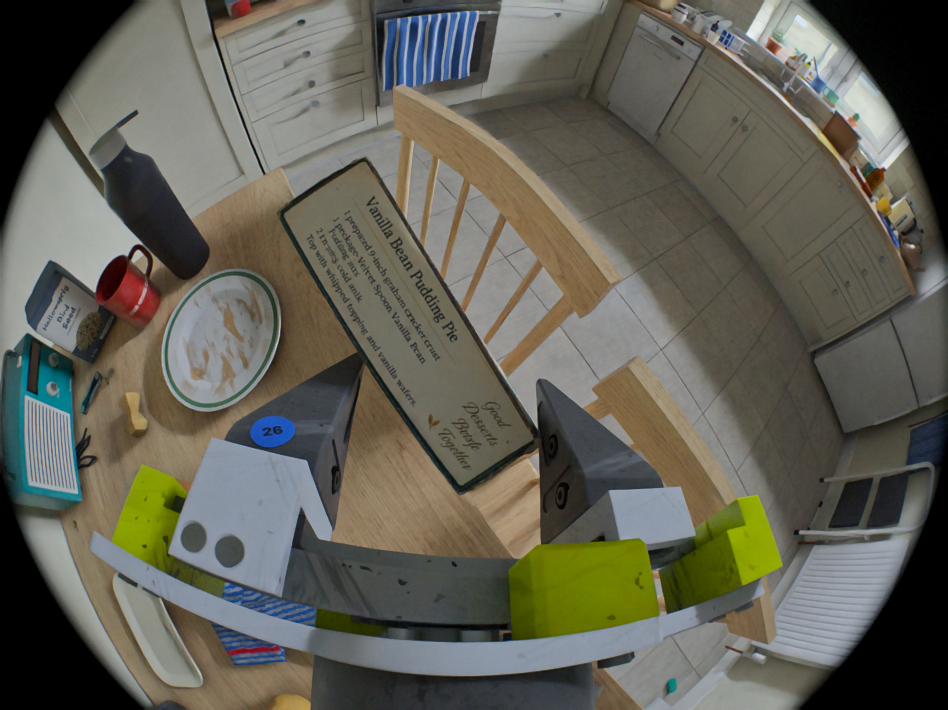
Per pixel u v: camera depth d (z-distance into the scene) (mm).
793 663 488
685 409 1236
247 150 1063
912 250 583
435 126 414
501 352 1233
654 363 1289
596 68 1694
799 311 1476
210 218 450
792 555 1023
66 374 296
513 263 1370
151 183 254
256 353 373
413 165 1517
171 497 55
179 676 193
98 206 657
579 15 1222
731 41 976
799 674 411
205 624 250
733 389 1296
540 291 1338
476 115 1727
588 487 80
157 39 409
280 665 252
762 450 1208
